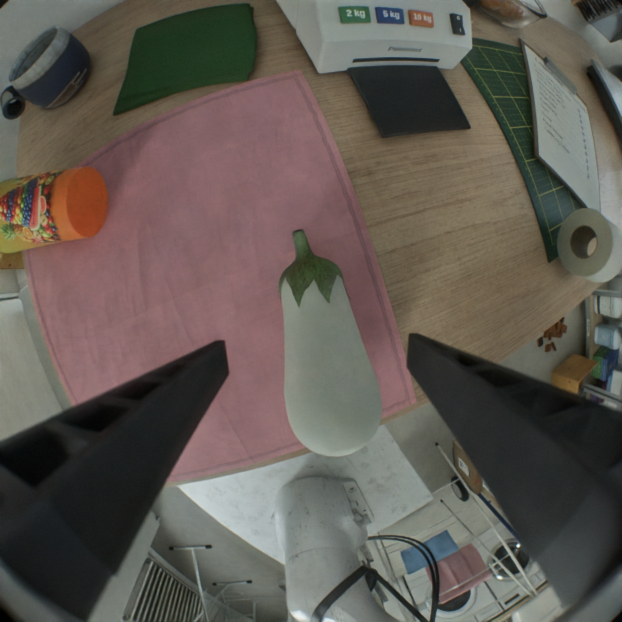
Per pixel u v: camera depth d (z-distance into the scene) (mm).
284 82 198
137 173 194
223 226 211
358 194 221
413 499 430
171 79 174
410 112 207
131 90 169
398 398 249
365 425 164
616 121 235
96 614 314
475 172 231
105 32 150
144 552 850
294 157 210
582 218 204
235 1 171
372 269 230
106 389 214
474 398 50
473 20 201
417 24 141
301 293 175
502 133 229
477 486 1073
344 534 290
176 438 55
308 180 214
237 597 1362
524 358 1307
